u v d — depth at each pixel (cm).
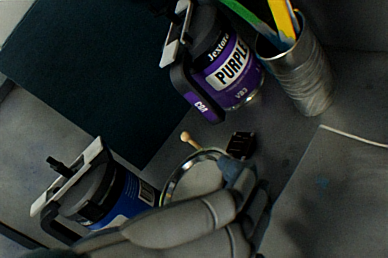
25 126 176.7
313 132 33.0
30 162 181.9
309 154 26.2
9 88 168.7
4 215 187.7
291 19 28.6
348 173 20.4
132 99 70.2
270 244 24.8
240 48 45.3
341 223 18.7
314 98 32.2
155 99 70.8
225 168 21.0
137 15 66.0
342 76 31.5
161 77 69.8
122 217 46.3
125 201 46.3
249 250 16.2
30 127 177.2
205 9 46.3
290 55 30.1
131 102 70.3
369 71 27.6
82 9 64.4
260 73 46.6
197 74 47.6
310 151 26.3
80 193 46.3
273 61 32.1
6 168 181.0
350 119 27.8
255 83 46.4
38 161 182.3
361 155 19.9
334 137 23.9
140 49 67.8
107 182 45.3
